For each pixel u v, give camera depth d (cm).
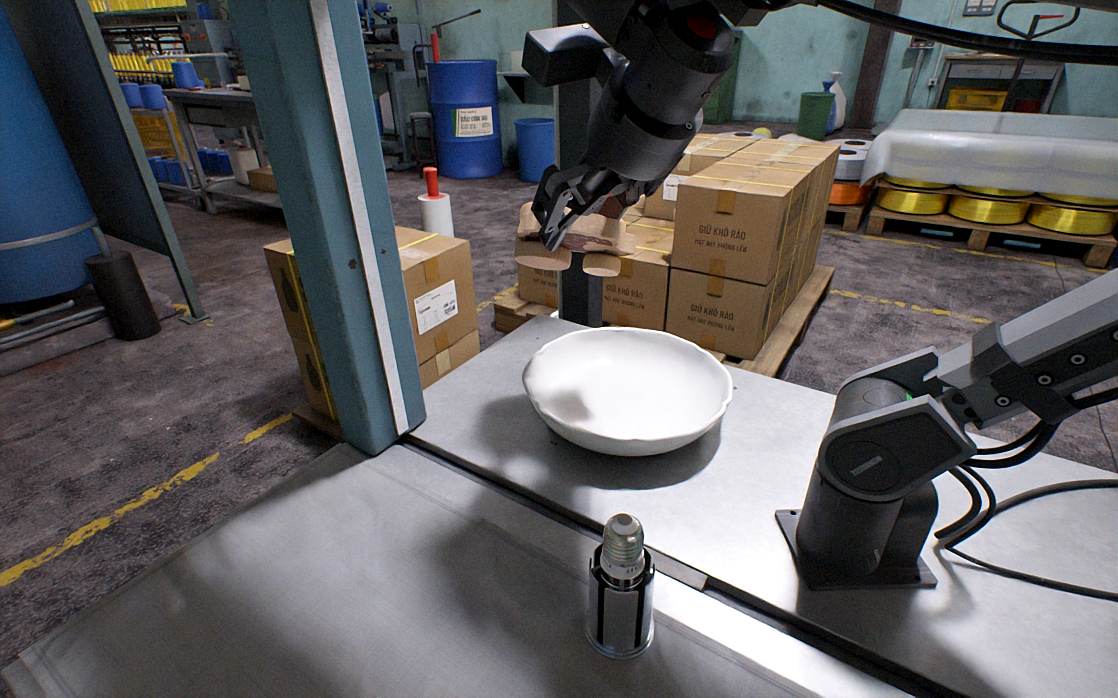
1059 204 278.5
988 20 574.6
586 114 74.0
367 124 46.5
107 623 41.6
